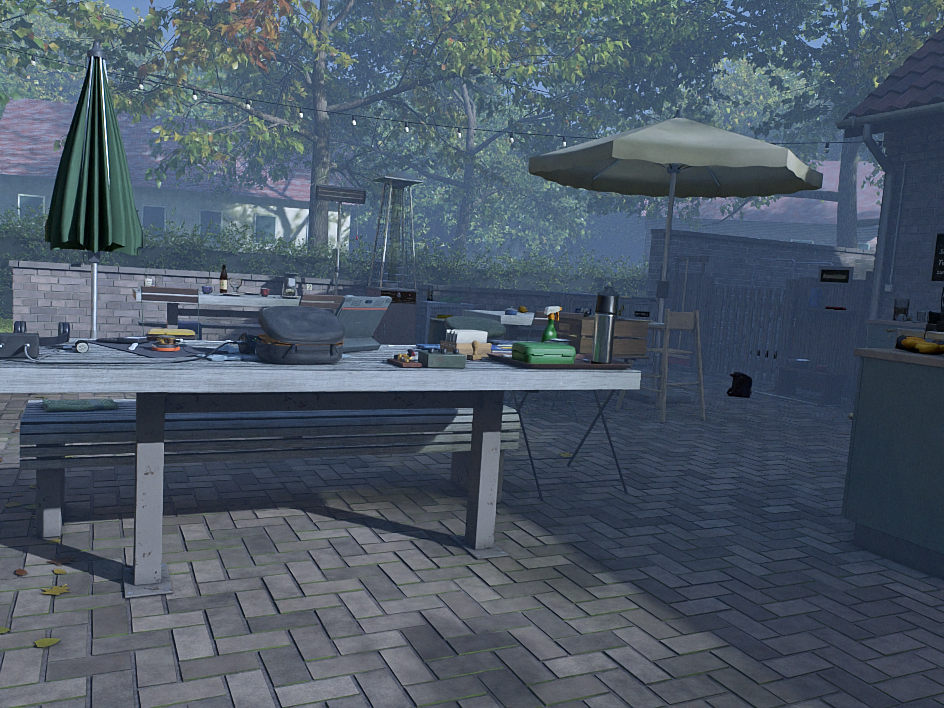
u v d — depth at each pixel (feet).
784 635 8.237
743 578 9.759
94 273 21.064
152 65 55.090
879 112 24.068
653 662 7.462
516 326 22.196
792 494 14.052
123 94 53.515
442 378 8.352
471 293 32.871
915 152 24.405
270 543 9.953
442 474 13.861
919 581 10.067
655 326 20.831
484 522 10.090
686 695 6.883
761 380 30.148
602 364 9.299
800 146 84.272
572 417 20.501
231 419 10.390
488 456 9.992
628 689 6.919
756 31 65.826
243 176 103.219
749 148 20.247
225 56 52.746
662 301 24.407
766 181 25.633
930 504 10.343
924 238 24.185
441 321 12.065
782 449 18.060
